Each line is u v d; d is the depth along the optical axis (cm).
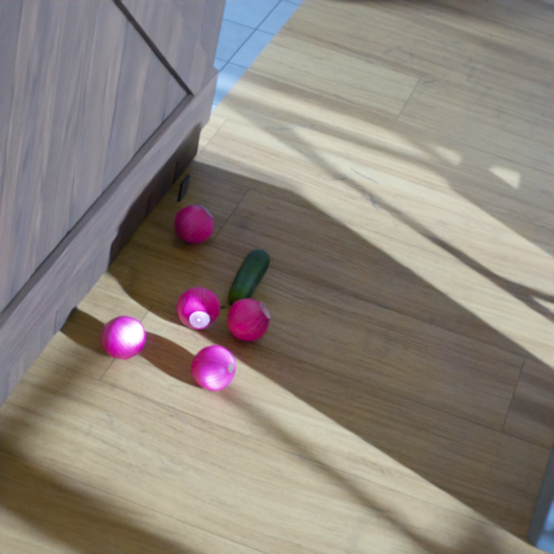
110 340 242.8
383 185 307.1
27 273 221.0
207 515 222.0
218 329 258.6
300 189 299.8
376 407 249.7
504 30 380.2
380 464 238.4
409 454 241.7
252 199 293.6
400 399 252.6
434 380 258.5
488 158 324.6
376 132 324.2
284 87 332.7
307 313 267.1
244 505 225.2
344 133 321.2
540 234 303.5
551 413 257.1
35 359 240.5
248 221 287.1
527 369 266.0
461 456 243.6
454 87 348.7
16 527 212.4
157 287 264.9
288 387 249.6
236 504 225.1
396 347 264.0
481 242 296.8
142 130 255.6
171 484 225.9
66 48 203.6
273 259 278.5
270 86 331.9
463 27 376.7
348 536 224.0
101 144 235.1
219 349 242.6
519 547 228.6
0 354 215.6
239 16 357.3
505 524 232.3
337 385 252.5
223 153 305.3
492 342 270.6
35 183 210.5
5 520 213.1
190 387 244.9
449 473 239.7
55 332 246.5
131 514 219.1
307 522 224.8
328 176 305.8
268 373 251.6
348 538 223.6
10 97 189.4
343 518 226.9
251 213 289.5
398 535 226.1
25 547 209.6
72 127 218.3
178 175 291.1
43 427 230.4
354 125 324.9
